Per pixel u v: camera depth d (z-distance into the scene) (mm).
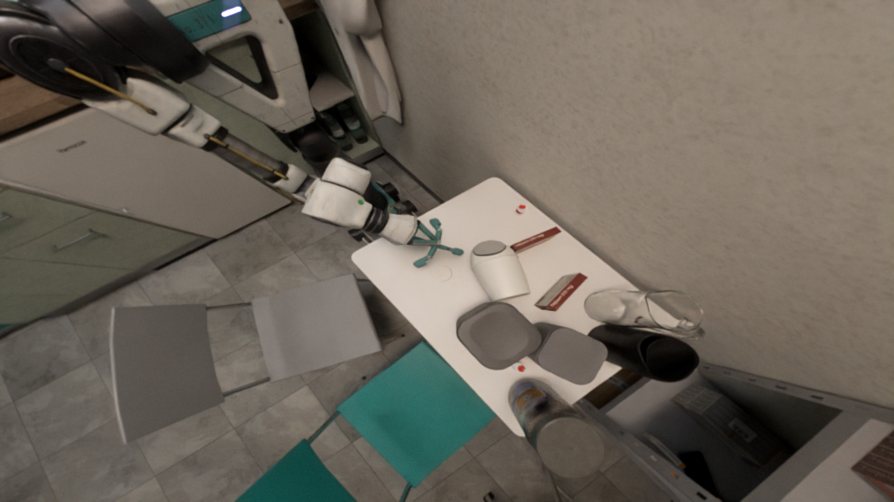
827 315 373
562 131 477
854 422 416
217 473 1169
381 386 859
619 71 336
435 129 860
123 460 1190
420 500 1127
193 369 695
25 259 997
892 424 406
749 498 402
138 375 592
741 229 372
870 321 338
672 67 294
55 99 663
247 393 1262
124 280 1410
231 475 1166
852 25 198
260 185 1277
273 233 1505
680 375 453
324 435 1204
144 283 1432
